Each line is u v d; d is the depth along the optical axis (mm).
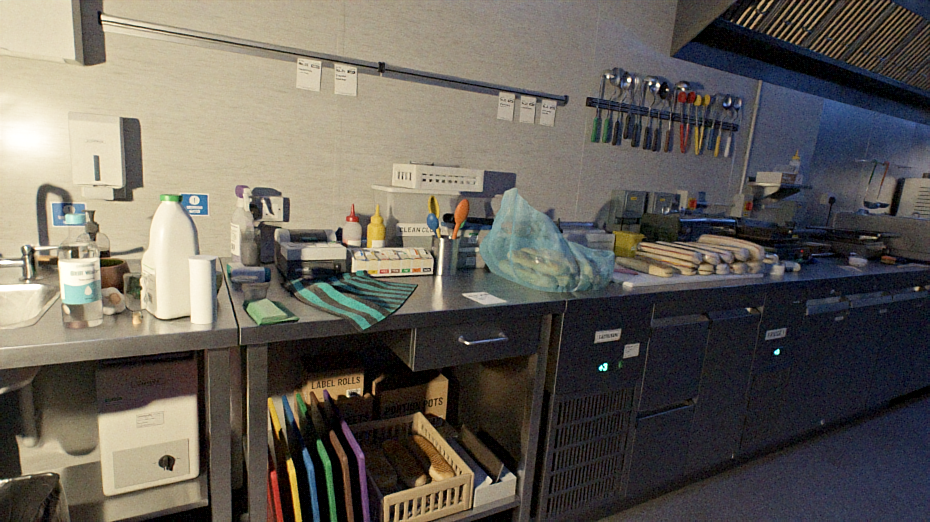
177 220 978
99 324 948
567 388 1497
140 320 970
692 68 2572
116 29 1402
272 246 1731
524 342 1392
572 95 2231
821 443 2483
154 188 1527
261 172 1666
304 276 1391
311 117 1708
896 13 2867
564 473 1619
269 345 1795
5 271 1271
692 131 2669
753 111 2881
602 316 1508
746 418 2056
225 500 1075
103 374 1327
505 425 1710
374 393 1814
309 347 1870
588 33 2206
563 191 2317
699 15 2324
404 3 1785
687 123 2595
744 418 2045
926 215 3851
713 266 1928
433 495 1389
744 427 2125
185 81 1510
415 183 1704
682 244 2082
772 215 3202
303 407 1425
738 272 1960
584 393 1538
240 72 1577
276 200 1667
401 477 1483
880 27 2926
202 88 1535
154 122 1493
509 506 1506
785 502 1986
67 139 1402
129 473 1403
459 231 1750
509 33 2014
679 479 2008
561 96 2185
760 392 2066
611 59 2299
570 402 1519
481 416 1853
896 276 2471
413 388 1813
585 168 2355
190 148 1552
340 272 1441
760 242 2372
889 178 3887
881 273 2383
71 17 1250
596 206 2438
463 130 2001
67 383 1518
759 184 2930
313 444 1318
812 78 3106
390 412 1786
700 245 2016
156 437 1422
